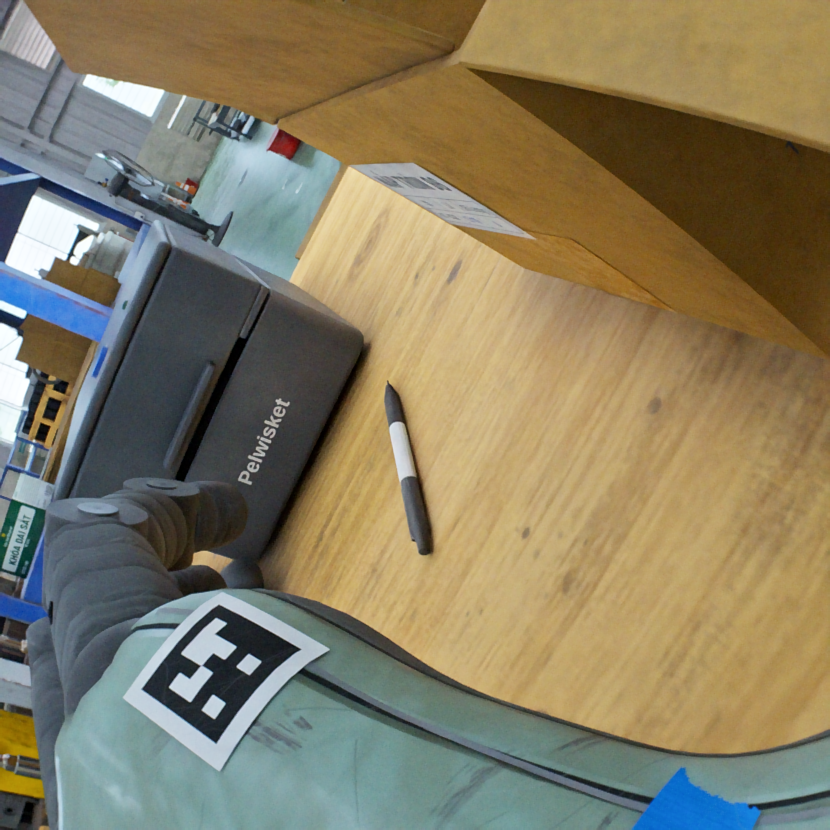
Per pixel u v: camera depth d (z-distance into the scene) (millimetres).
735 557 206
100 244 9645
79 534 107
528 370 337
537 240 272
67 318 842
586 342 308
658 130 150
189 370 458
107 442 451
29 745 1089
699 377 246
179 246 441
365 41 139
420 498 370
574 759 52
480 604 302
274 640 63
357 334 501
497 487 324
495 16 125
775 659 181
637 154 150
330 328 489
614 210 177
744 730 180
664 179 155
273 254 4891
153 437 462
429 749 53
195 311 448
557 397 311
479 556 316
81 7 146
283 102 248
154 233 517
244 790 52
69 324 845
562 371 315
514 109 140
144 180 7104
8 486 14780
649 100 104
